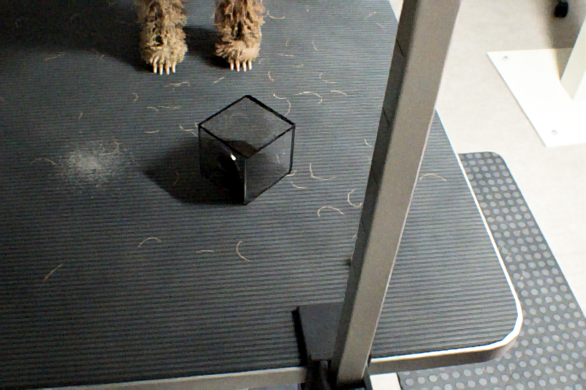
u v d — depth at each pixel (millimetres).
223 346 702
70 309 716
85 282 739
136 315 718
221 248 785
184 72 987
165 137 896
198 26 1065
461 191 873
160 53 967
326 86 990
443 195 866
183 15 965
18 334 691
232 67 986
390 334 727
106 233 786
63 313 712
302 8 1119
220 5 957
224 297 742
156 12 948
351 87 993
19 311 708
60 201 811
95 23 1052
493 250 813
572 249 1945
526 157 2184
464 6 2749
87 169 849
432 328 736
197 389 693
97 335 698
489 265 798
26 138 876
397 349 716
